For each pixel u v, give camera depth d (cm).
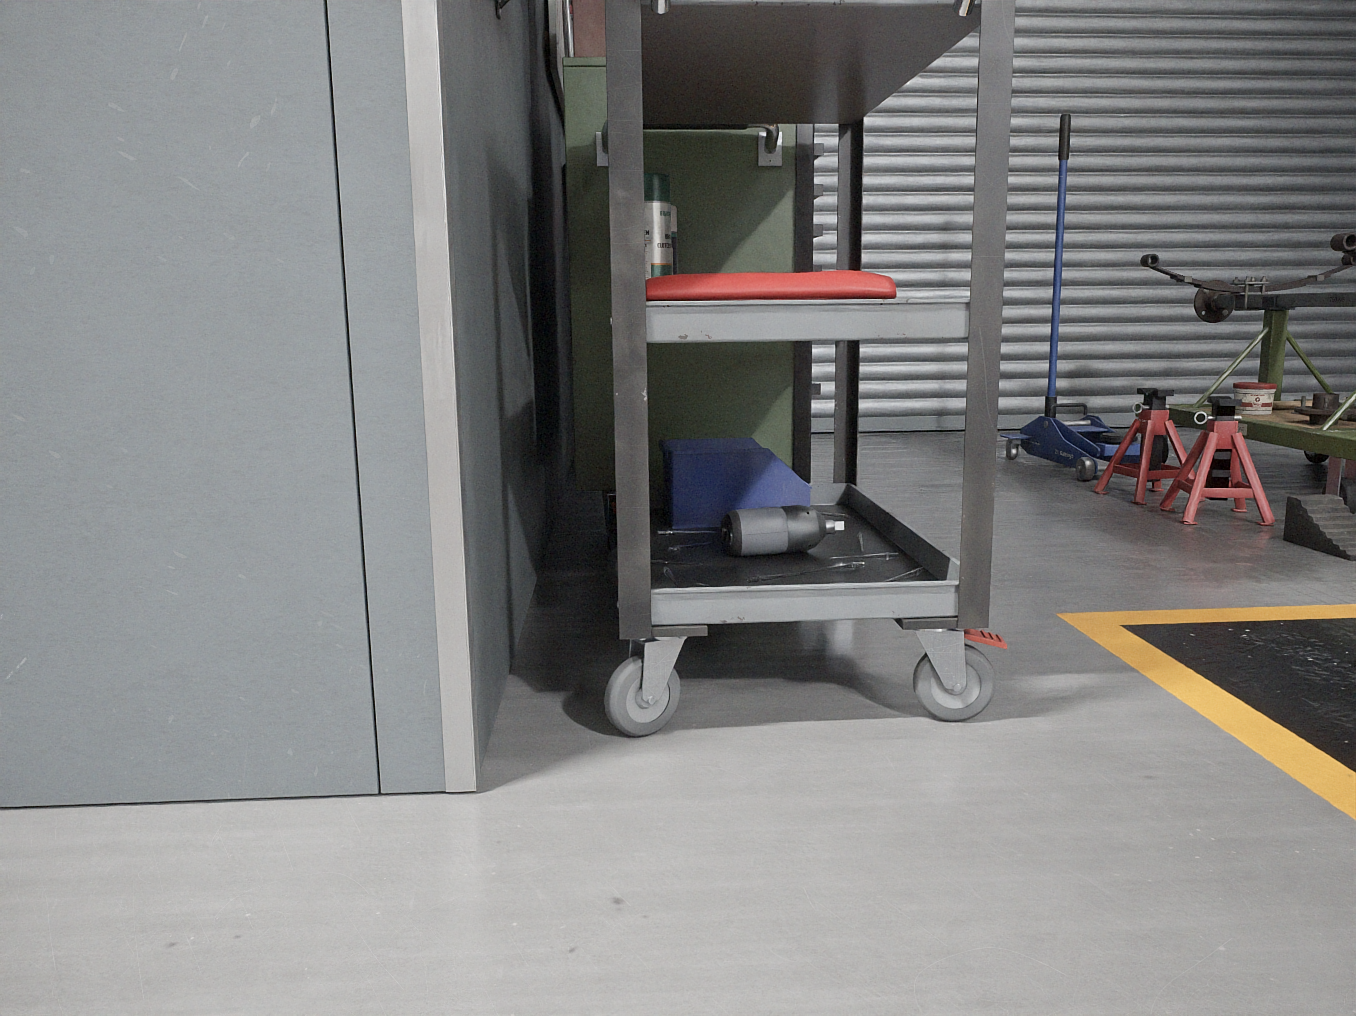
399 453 105.7
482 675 121.2
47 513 104.5
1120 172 426.9
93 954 84.9
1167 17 416.1
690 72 142.1
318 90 99.0
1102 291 434.2
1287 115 427.2
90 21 96.6
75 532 105.1
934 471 333.4
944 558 137.8
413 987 80.5
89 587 106.2
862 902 91.4
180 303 101.7
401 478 106.2
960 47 412.9
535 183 220.9
